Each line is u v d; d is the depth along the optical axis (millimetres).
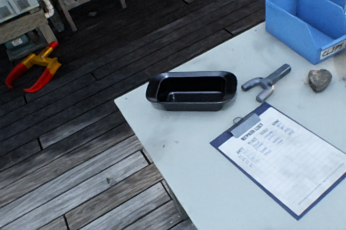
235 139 939
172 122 1038
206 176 883
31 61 2989
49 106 2580
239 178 859
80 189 1992
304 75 1058
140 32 3026
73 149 2227
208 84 1075
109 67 2762
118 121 2313
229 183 856
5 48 3342
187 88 1104
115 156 2108
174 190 875
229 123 989
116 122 2311
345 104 948
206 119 1018
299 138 898
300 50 1110
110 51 2921
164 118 1057
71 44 3133
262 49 1185
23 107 2638
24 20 2930
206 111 1040
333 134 890
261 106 1004
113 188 1948
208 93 1090
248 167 870
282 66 1068
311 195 785
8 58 3198
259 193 820
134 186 1928
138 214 1802
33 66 3011
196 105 1011
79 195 1964
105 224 1802
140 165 2020
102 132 2274
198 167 908
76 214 1882
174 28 2955
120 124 2298
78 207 1910
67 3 3124
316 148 866
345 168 813
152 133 1025
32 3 2868
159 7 3260
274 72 1058
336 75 1030
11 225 1921
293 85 1038
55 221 1879
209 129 989
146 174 1967
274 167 854
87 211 1880
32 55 2986
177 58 2655
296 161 853
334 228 729
